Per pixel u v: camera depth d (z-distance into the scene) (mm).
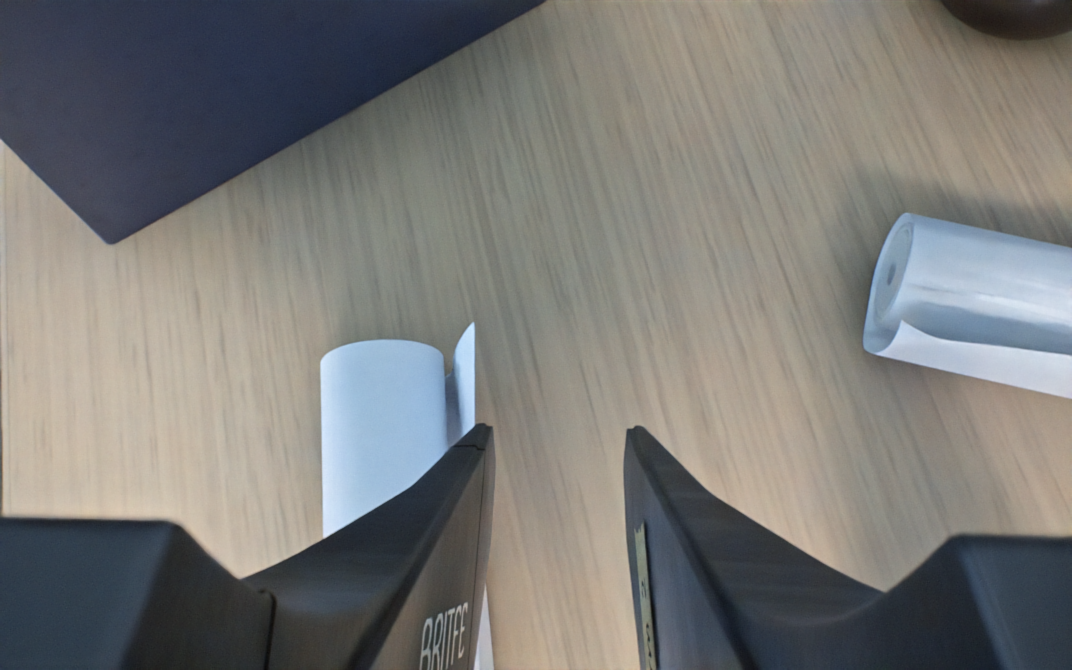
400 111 278
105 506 236
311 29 241
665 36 285
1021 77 275
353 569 82
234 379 248
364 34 254
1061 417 236
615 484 234
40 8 191
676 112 274
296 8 232
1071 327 218
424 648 89
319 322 253
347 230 264
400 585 80
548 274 256
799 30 284
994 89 273
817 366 243
